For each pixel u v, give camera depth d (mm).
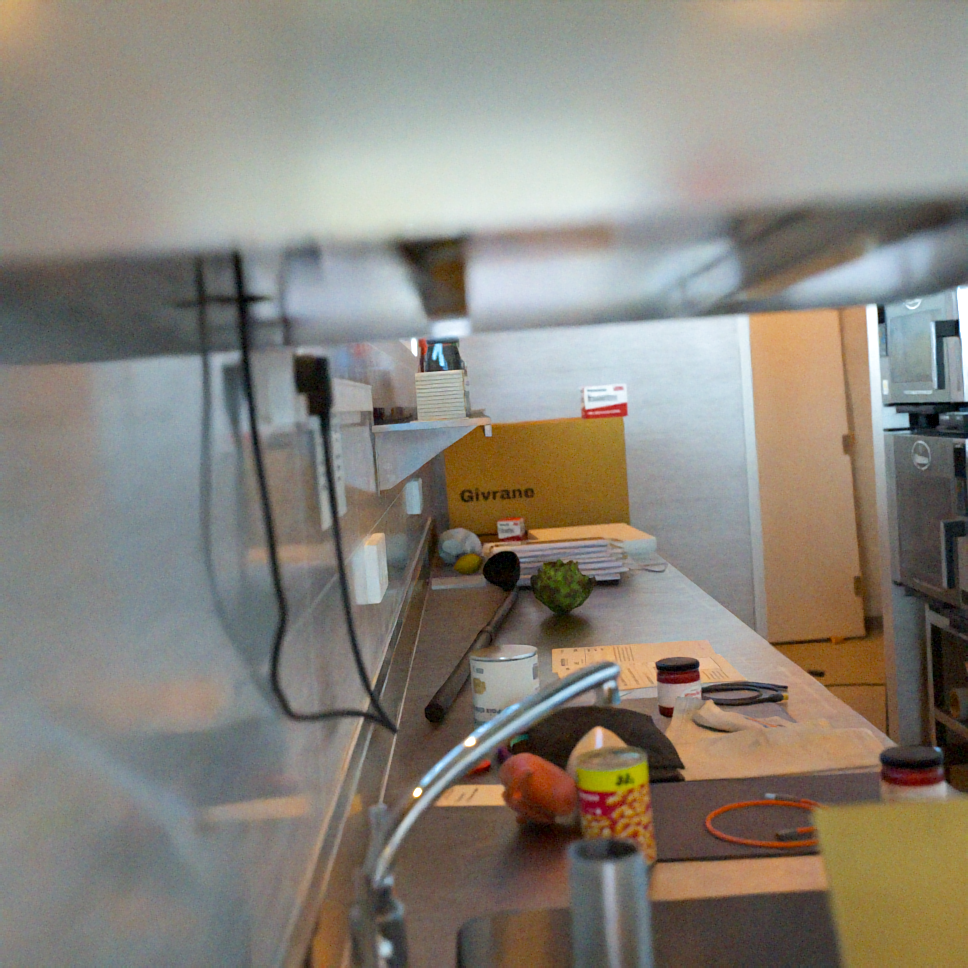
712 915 1284
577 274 918
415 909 1303
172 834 680
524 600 3269
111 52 400
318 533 1392
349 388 1537
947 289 932
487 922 1281
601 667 1283
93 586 573
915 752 1424
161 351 732
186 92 401
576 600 3004
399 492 2927
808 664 6579
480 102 401
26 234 403
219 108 401
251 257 690
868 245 593
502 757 1781
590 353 5843
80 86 401
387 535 2443
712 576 5902
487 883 1360
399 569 2731
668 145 402
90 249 403
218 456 875
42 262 534
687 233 723
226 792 823
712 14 399
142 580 656
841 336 7251
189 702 740
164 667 688
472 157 402
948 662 4713
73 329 570
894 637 4708
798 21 399
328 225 403
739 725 1851
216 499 858
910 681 4717
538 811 1506
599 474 4718
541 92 401
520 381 5850
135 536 649
